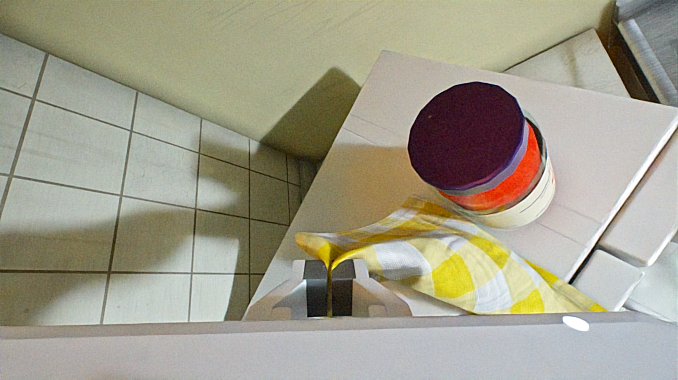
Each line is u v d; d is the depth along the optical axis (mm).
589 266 216
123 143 448
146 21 383
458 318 82
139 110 481
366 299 107
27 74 382
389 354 69
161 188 473
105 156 424
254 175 634
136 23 384
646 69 417
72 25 377
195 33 407
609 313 85
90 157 409
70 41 397
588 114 233
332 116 618
